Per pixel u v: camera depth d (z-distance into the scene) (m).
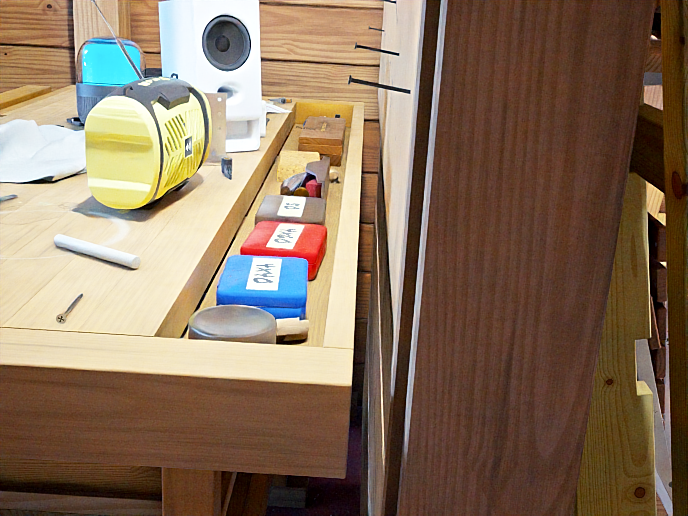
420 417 0.536
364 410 1.926
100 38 1.272
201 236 0.843
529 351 0.520
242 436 0.567
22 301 0.656
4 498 0.805
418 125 0.501
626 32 0.460
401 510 0.558
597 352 0.519
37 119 1.417
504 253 0.500
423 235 0.500
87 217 0.884
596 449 1.026
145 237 0.830
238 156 1.222
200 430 0.567
